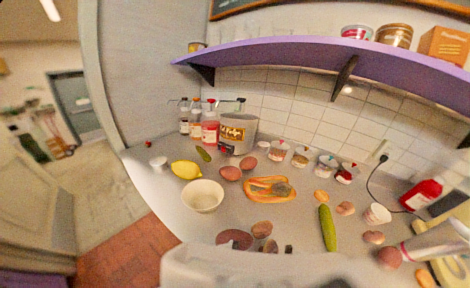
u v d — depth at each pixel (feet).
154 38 1.042
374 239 0.434
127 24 0.637
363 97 0.979
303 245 0.583
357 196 1.002
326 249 0.521
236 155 1.731
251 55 1.086
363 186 1.160
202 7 1.113
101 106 0.989
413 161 0.772
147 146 1.662
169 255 0.217
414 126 0.667
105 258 1.117
